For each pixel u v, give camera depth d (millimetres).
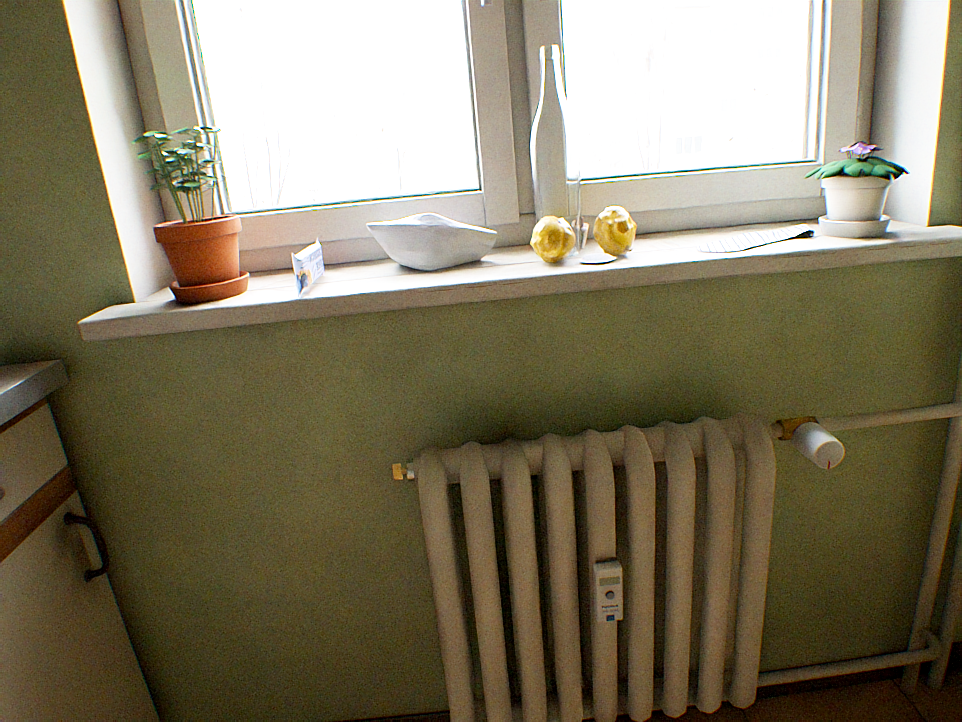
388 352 1001
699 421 957
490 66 1006
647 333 1013
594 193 1079
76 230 915
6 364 973
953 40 894
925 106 954
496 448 934
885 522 1157
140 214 993
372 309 877
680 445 909
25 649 859
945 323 1036
